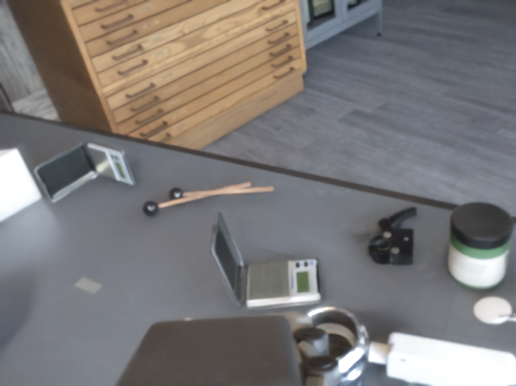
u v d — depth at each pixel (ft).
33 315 2.234
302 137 8.442
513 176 6.756
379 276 2.087
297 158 7.959
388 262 2.126
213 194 2.650
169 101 7.796
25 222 2.825
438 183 6.896
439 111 8.390
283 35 8.857
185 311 2.108
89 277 2.373
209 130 8.666
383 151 7.725
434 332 1.833
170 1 7.199
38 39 7.897
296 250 2.291
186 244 2.449
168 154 3.168
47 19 7.024
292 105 9.415
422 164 7.299
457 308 1.899
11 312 2.272
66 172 2.962
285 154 8.109
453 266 1.965
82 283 2.348
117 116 7.303
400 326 1.877
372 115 8.643
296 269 2.143
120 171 2.912
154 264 2.372
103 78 6.954
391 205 2.431
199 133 8.546
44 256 2.555
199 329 0.341
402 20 11.940
